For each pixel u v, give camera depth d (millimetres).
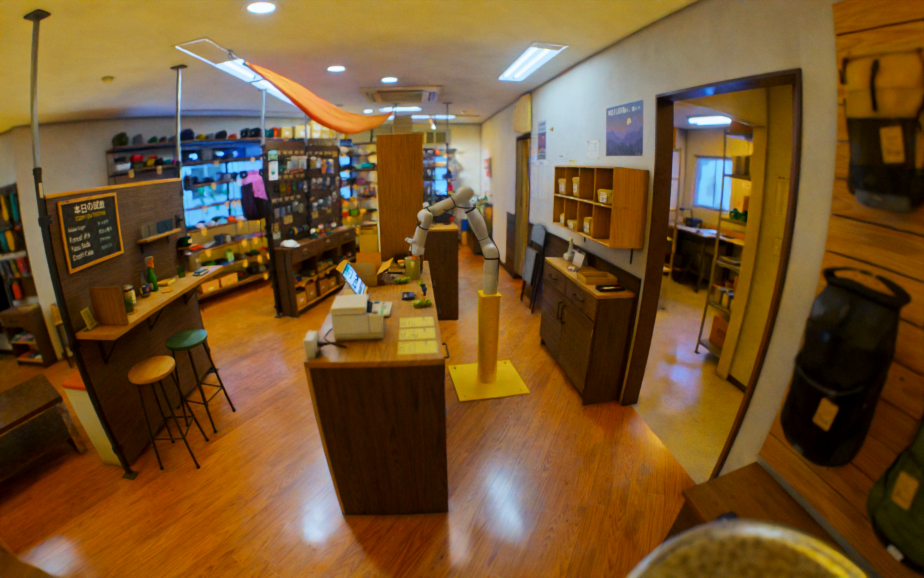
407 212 2591
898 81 416
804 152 939
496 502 1683
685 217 5748
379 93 3950
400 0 1631
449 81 3652
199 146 3872
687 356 3059
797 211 1018
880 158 527
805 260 1001
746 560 490
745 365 2411
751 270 2320
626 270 2387
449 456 2019
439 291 3841
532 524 1536
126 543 1076
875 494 520
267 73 2365
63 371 2330
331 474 1469
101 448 1459
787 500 932
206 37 1623
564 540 1428
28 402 1257
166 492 1452
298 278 4023
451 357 3174
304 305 4074
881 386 595
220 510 1441
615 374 2427
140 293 1808
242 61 2294
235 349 3151
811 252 971
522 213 4899
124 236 1639
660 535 1369
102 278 1451
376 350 1406
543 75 3261
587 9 1654
